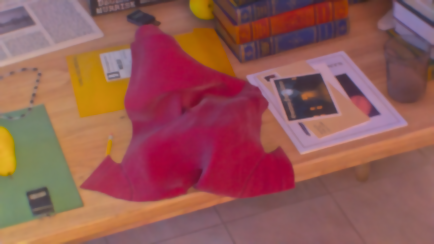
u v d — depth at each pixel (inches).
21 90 82.83
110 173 72.91
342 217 113.57
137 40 73.99
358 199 115.74
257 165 71.69
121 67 82.30
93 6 90.53
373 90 78.69
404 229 111.29
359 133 74.56
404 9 79.81
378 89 79.02
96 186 71.96
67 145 76.48
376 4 89.12
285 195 117.27
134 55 74.50
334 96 78.24
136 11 90.40
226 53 84.82
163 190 70.46
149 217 70.70
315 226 112.75
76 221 69.58
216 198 71.70
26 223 69.84
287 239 111.46
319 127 75.29
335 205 115.24
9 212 70.69
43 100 81.45
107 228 70.05
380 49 83.44
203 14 88.03
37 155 75.59
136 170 71.83
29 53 86.68
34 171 74.13
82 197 71.54
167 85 72.59
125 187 71.83
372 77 80.37
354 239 110.65
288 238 111.57
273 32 82.63
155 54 72.69
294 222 113.53
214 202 76.53
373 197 115.81
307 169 72.96
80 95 81.30
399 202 114.81
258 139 72.52
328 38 85.04
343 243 110.29
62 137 77.32
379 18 87.25
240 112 71.80
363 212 113.95
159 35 72.83
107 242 113.38
